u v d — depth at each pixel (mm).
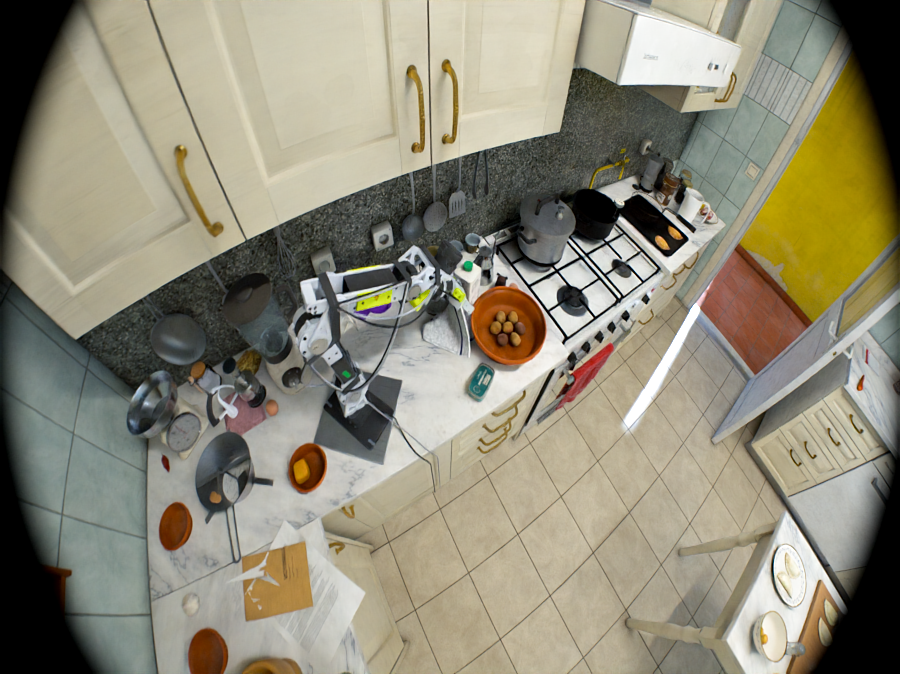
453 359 1026
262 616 593
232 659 528
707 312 2353
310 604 625
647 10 564
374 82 455
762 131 1384
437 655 1183
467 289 989
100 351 658
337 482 801
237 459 731
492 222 1353
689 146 1899
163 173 347
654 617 1218
